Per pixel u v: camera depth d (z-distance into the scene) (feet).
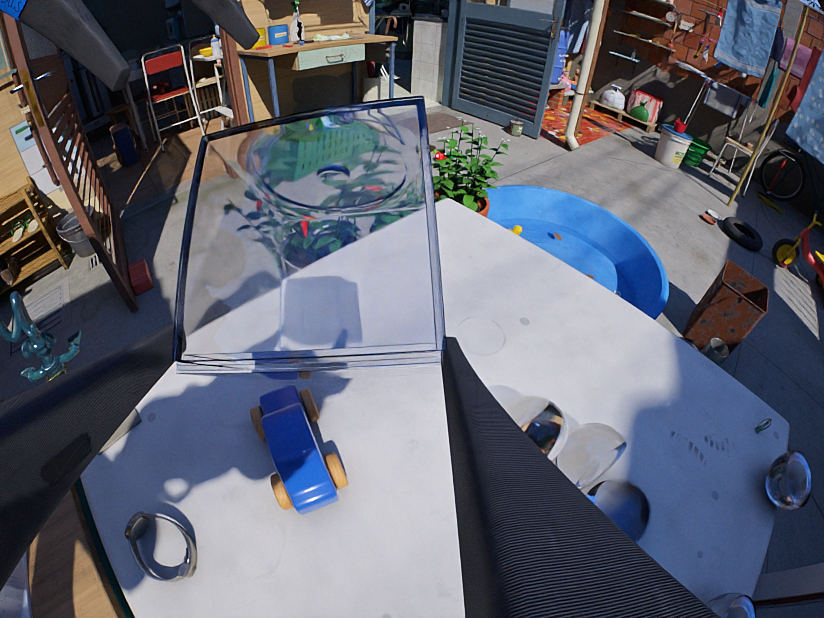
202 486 0.964
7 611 0.469
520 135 9.454
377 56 7.183
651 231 6.418
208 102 10.062
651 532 0.881
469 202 2.869
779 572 0.776
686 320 4.723
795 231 7.724
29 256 4.876
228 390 1.208
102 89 11.054
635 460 1.057
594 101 12.983
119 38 11.142
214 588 0.761
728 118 9.985
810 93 4.593
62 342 3.995
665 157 9.188
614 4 10.807
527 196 5.745
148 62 6.795
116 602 0.692
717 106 9.232
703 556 0.796
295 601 0.768
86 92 9.119
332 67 7.502
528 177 7.552
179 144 8.941
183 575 0.735
